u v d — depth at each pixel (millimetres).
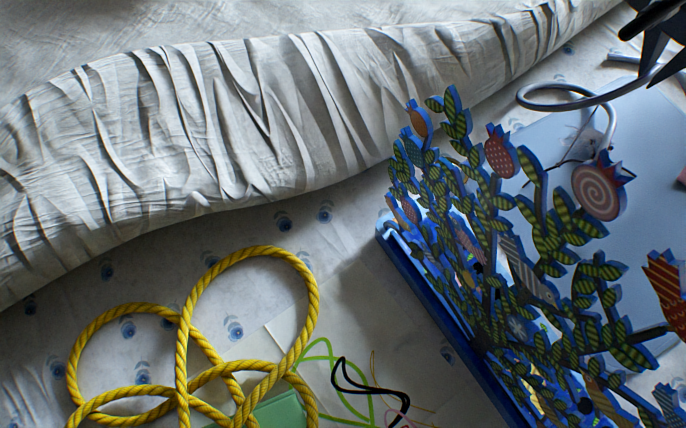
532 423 321
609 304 191
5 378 376
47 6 519
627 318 188
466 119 222
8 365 381
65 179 368
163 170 375
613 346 201
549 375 265
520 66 429
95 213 347
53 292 407
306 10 508
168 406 357
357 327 384
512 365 302
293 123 396
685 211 408
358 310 389
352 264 406
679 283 153
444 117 425
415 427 350
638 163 430
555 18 415
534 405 307
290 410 347
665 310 164
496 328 297
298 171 392
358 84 400
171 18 512
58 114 377
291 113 397
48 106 372
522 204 214
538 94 471
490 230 249
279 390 366
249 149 390
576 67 484
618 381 208
